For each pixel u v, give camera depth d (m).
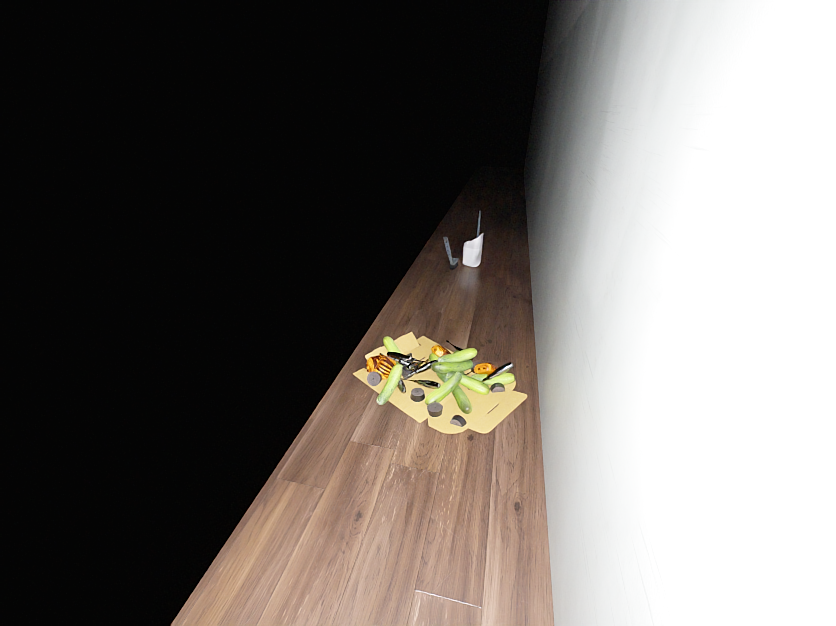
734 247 0.360
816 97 0.285
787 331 0.283
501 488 1.083
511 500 1.051
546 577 0.882
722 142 0.405
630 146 0.722
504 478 1.112
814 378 0.254
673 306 0.465
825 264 0.258
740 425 0.319
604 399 0.675
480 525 0.986
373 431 1.257
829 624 0.222
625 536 0.513
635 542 0.482
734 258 0.358
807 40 0.302
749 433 0.308
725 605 0.309
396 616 0.807
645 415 0.502
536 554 0.926
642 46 0.731
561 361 1.097
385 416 1.318
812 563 0.238
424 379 1.495
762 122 0.344
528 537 0.962
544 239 1.939
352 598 0.834
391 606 0.823
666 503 0.420
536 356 1.645
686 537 0.374
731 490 0.320
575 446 0.825
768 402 0.292
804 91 0.298
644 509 0.470
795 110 0.305
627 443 0.549
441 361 1.480
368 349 1.669
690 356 0.412
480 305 2.061
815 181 0.276
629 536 0.501
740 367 0.329
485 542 0.949
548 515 0.997
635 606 0.459
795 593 0.247
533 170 3.627
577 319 0.967
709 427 0.361
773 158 0.323
